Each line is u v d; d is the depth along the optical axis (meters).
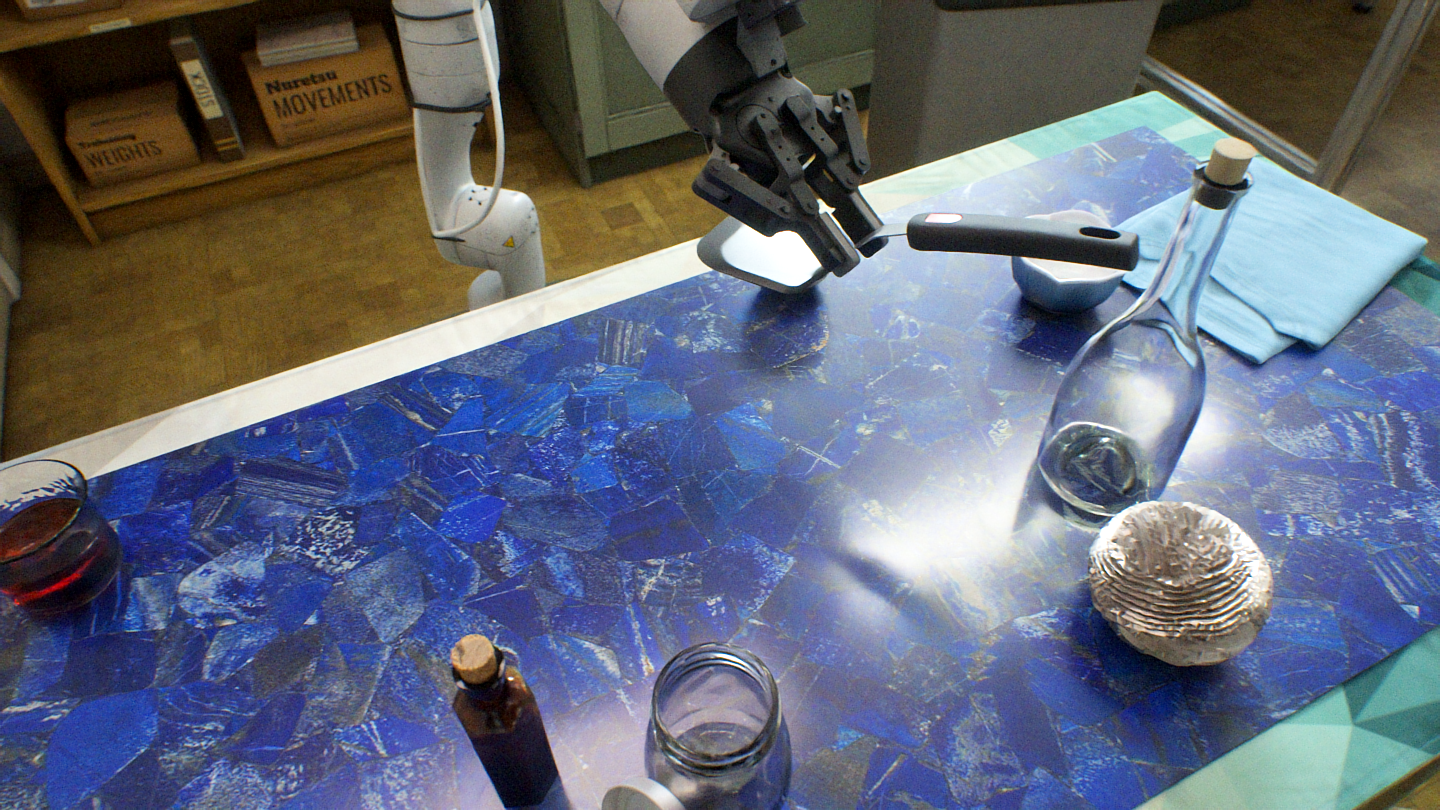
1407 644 0.574
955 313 0.781
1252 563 0.535
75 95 2.074
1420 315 0.767
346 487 0.673
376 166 2.236
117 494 0.673
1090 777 0.524
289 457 0.693
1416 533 0.627
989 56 1.485
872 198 0.893
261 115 2.231
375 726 0.553
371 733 0.551
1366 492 0.650
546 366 0.750
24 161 2.177
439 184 1.034
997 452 0.681
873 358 0.748
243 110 2.248
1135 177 0.904
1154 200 0.879
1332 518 0.636
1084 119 0.977
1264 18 2.652
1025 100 1.547
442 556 0.632
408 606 0.607
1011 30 1.457
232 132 2.059
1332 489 0.652
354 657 0.583
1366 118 1.648
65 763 0.543
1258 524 0.634
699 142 2.229
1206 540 0.542
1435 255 1.948
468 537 0.642
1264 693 0.555
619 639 0.588
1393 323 0.761
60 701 0.568
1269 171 0.878
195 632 0.598
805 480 0.668
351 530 0.648
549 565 0.625
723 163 0.564
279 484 0.676
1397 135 2.246
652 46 0.579
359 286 1.959
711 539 0.636
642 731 0.548
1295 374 0.726
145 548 0.642
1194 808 0.513
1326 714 0.547
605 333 0.774
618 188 2.173
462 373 0.747
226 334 1.870
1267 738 0.538
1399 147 2.212
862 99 2.347
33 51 2.034
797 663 0.574
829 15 2.130
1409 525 0.631
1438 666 0.565
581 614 0.600
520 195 1.070
